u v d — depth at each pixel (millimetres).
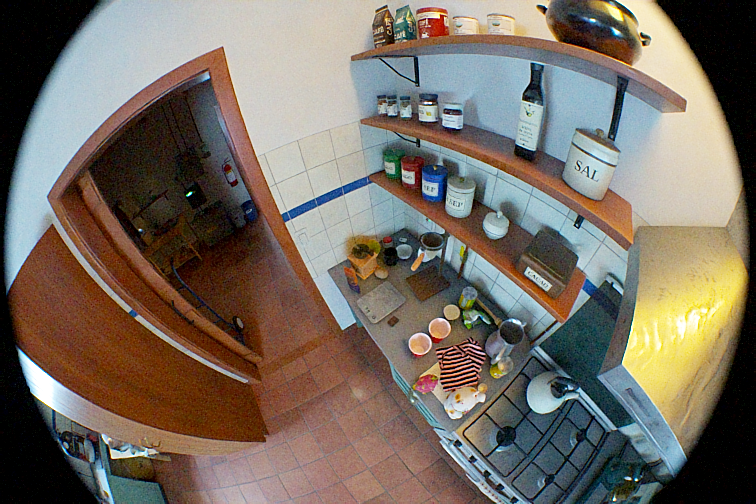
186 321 1032
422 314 1043
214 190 2981
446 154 861
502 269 585
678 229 140
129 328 554
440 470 994
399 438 1235
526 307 826
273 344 1896
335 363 1739
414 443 1192
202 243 3268
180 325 937
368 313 1064
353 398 1505
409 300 1110
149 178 2043
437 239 971
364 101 834
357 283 1112
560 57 190
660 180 171
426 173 772
